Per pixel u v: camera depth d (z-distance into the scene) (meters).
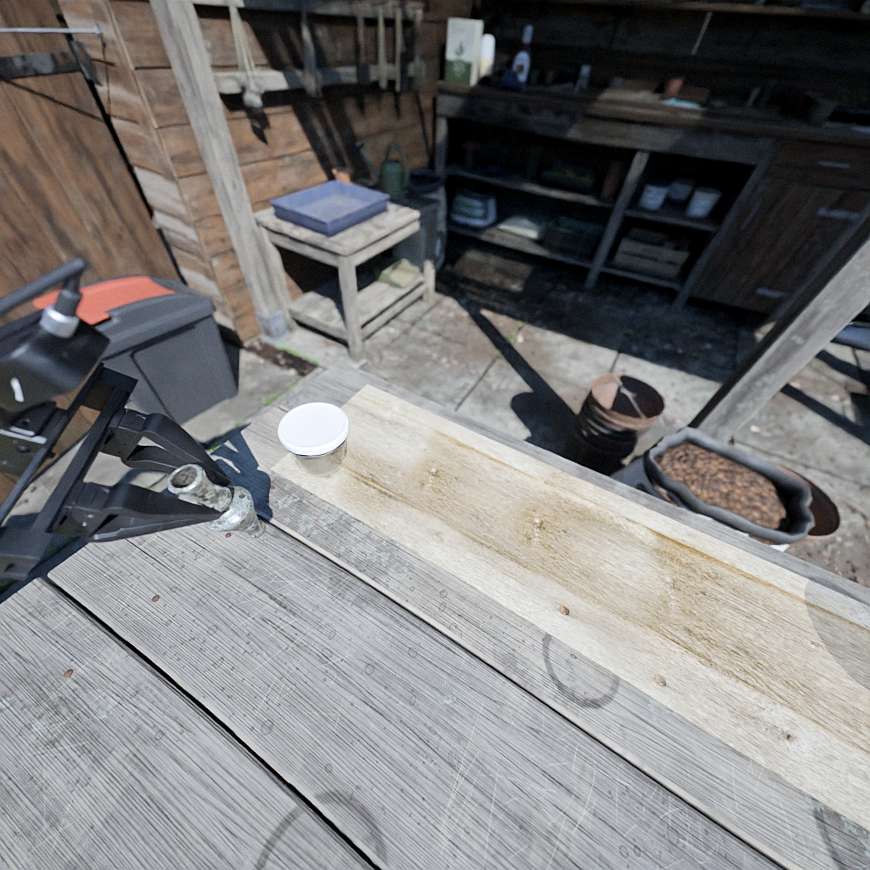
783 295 2.240
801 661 0.397
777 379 0.980
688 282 2.414
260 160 1.663
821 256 2.079
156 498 0.275
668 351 2.203
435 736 0.333
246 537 0.440
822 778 0.338
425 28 2.228
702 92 2.325
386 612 0.395
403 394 0.629
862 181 1.868
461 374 1.938
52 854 0.281
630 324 2.396
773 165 1.961
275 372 1.838
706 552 0.468
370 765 0.319
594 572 0.438
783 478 0.975
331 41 1.756
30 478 0.246
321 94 1.804
